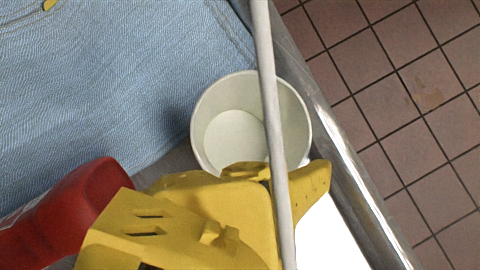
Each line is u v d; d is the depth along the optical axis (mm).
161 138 438
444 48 1427
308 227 449
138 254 137
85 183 327
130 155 431
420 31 1423
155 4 441
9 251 329
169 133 439
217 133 437
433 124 1399
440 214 1373
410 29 1420
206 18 451
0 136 375
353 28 1399
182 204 178
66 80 411
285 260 119
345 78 1381
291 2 1384
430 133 1395
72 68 424
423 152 1386
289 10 1381
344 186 422
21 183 407
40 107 387
